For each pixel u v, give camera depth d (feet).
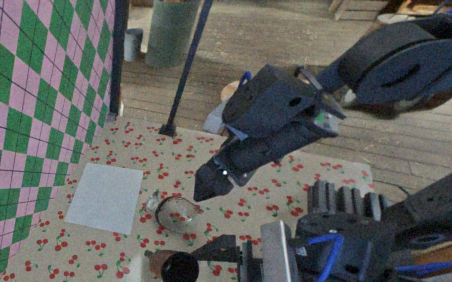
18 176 1.697
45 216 2.303
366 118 6.621
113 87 2.729
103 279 1.896
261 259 1.091
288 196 2.159
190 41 10.357
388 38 0.723
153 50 8.989
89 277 1.916
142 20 12.231
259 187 2.246
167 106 7.854
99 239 2.102
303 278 0.970
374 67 0.726
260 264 1.064
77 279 1.917
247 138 1.138
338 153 6.021
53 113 1.816
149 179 2.436
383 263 0.794
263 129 0.952
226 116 1.016
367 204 1.929
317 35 9.543
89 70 2.099
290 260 0.847
